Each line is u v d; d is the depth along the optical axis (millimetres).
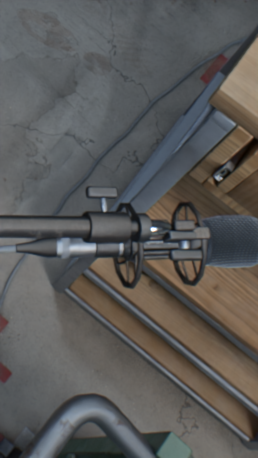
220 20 1975
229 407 1534
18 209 1707
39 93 1827
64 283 1574
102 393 1575
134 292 1410
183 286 1203
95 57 1885
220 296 1205
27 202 1716
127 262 742
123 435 720
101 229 654
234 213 1263
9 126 1784
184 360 1559
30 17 1907
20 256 1666
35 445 689
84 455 1008
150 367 1608
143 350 1570
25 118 1797
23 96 1819
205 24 1964
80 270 1450
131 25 1935
